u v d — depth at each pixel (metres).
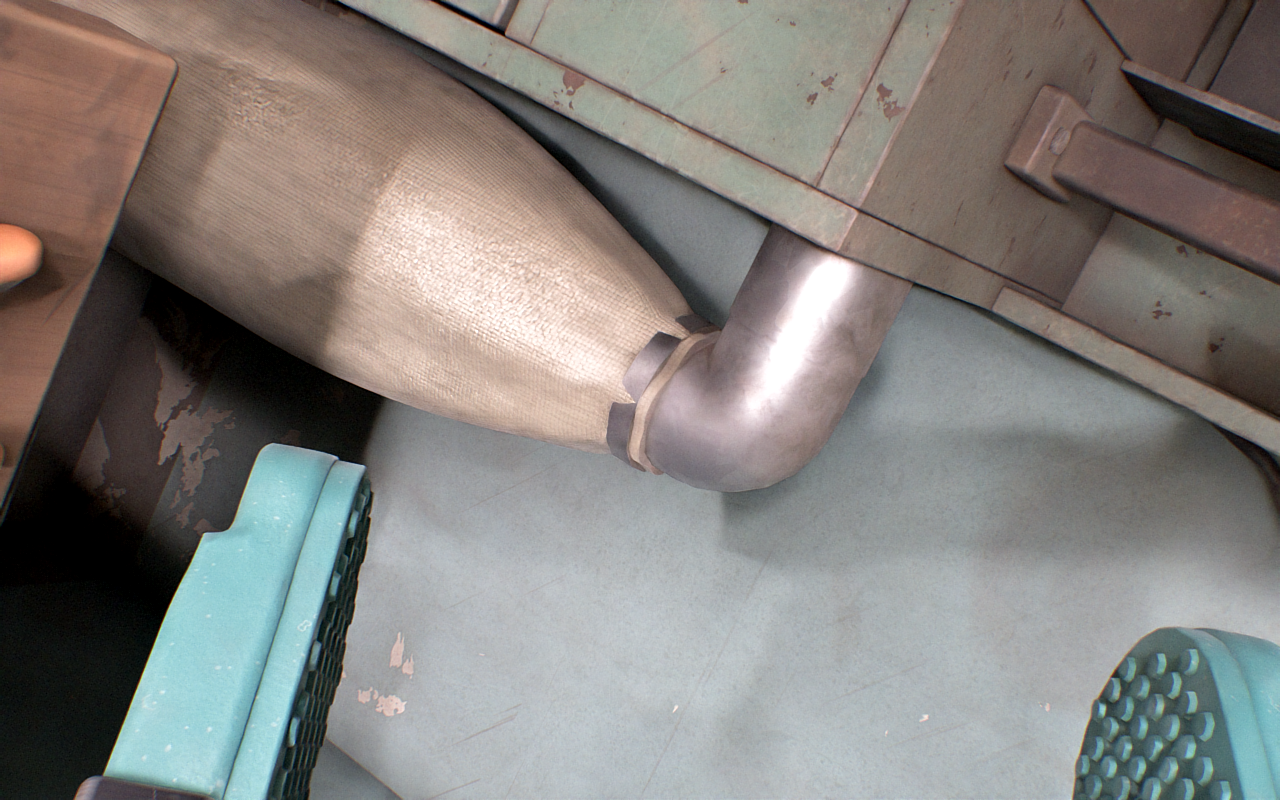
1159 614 1.036
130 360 1.471
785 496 1.161
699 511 1.193
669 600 1.203
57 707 1.202
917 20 0.621
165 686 0.132
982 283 0.814
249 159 0.978
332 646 0.159
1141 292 0.946
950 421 1.105
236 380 1.410
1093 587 1.056
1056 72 0.742
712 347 0.929
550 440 0.966
